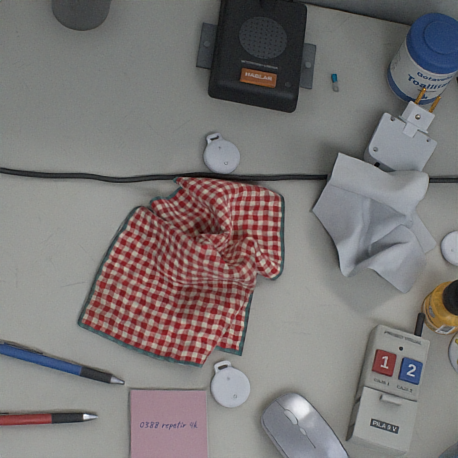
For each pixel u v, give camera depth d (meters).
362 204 1.153
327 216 1.173
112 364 1.085
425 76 1.199
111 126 1.186
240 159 1.197
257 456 1.075
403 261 1.140
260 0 1.236
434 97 1.247
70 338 1.088
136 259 1.128
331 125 1.234
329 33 1.281
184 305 1.111
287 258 1.162
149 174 1.172
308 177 1.197
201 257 1.080
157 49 1.233
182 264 1.099
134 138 1.185
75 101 1.190
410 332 1.154
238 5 1.233
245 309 1.128
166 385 1.087
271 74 1.199
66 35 1.219
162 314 1.102
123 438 1.059
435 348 1.152
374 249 1.168
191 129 1.201
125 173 1.167
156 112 1.202
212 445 1.071
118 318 1.100
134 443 1.053
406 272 1.159
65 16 1.202
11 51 1.200
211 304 1.106
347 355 1.132
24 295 1.097
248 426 1.085
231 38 1.214
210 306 1.105
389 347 1.114
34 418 1.041
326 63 1.264
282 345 1.124
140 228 1.135
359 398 1.100
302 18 1.241
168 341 1.096
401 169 1.200
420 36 1.184
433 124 1.258
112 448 1.053
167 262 1.111
